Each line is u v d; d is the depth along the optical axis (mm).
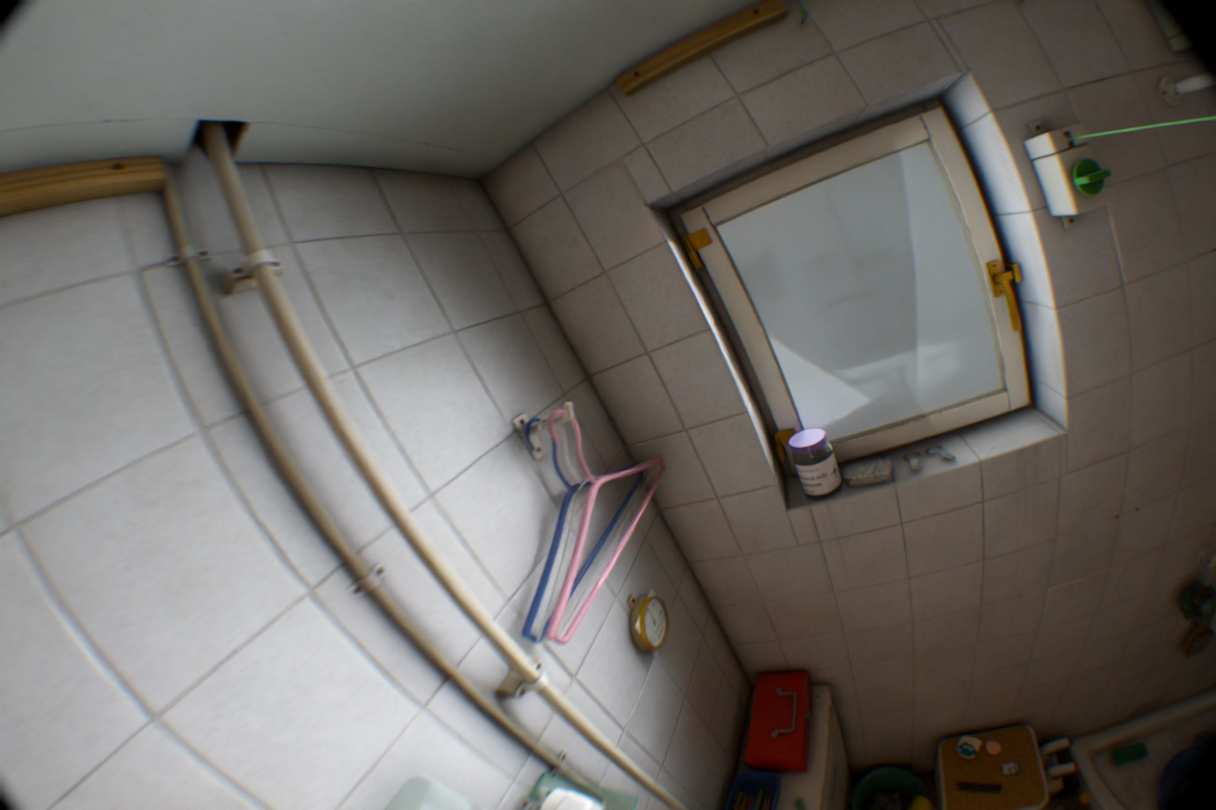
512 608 410
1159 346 271
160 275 210
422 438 393
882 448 627
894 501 568
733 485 679
